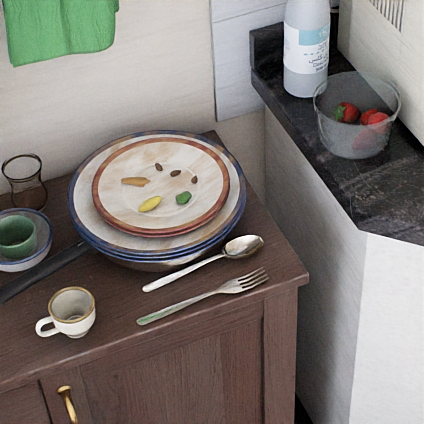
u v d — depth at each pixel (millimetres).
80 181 1424
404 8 1303
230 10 1461
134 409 1446
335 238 1493
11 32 1243
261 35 1490
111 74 1461
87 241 1354
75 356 1278
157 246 1327
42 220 1402
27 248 1361
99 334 1301
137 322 1310
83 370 1323
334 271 1543
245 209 1457
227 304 1333
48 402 1339
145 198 1389
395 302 1445
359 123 1433
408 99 1372
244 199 1388
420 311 1438
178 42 1471
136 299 1342
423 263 1366
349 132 1420
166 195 1391
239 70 1546
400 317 1464
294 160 1560
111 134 1539
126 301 1340
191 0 1430
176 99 1544
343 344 1611
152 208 1368
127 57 1452
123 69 1464
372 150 1390
